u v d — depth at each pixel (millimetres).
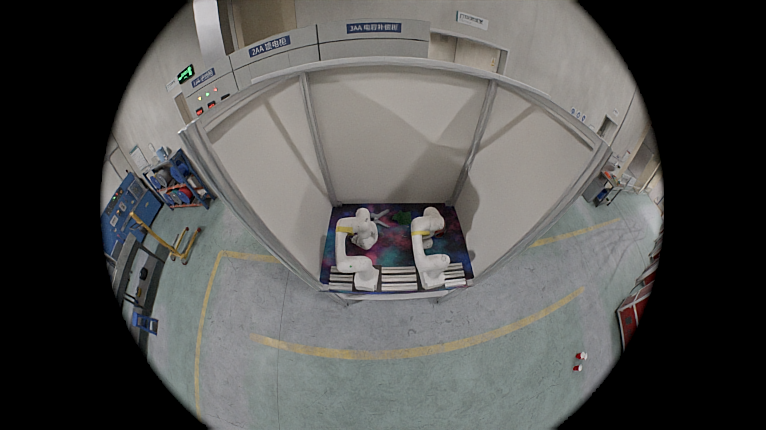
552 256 1802
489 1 710
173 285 1329
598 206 2443
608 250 1622
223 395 629
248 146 421
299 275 746
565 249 1840
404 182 1282
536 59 1064
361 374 1139
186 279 1467
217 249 1883
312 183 987
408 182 1282
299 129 768
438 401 915
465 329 1389
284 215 667
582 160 300
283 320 1426
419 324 1466
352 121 914
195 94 755
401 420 801
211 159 261
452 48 4918
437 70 685
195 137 201
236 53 658
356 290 959
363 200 1430
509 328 1311
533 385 768
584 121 1468
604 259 1533
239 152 384
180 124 1322
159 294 1122
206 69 645
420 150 1069
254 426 491
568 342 951
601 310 996
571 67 936
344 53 844
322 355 1239
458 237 1240
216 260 1768
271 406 750
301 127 787
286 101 604
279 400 826
